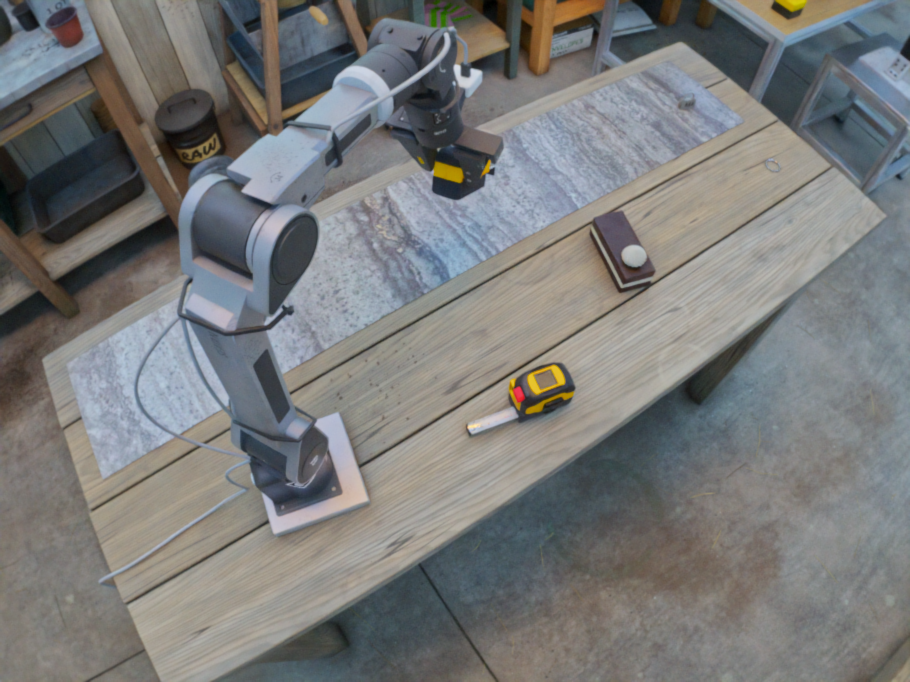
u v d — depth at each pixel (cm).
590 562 150.7
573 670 138.0
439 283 90.8
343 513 75.1
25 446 165.7
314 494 73.7
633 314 88.0
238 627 68.2
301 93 188.2
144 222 180.4
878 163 182.5
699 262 92.4
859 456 161.2
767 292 89.7
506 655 140.2
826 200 98.9
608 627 142.7
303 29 168.5
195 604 69.3
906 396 169.7
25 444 166.0
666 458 163.3
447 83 57.7
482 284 91.5
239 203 41.9
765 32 148.3
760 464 161.5
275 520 72.8
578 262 92.5
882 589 142.3
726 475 160.4
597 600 146.0
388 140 221.4
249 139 224.1
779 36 144.1
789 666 134.9
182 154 209.2
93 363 85.2
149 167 164.5
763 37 149.9
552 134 105.5
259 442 62.3
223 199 42.1
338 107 47.3
